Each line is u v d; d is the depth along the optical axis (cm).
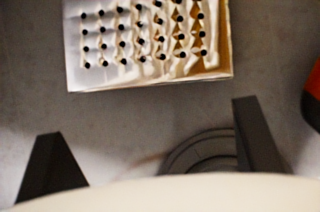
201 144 10.6
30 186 5.3
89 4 10.4
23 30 12.3
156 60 10.0
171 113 11.2
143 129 11.5
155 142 11.4
